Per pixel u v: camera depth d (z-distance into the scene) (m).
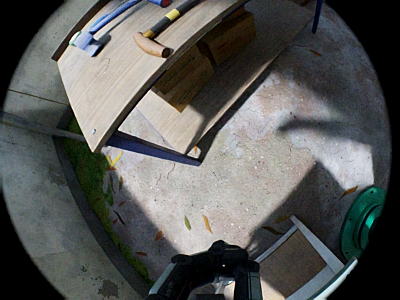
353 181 0.768
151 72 0.340
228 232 0.993
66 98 1.440
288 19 0.836
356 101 0.810
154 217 1.160
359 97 0.801
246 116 1.067
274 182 0.956
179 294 0.090
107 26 0.461
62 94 1.368
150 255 1.126
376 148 0.714
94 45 0.440
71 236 0.937
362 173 0.746
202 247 1.025
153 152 0.605
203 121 0.917
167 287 0.089
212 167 1.088
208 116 0.912
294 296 0.304
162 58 0.338
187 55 0.705
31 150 1.120
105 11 0.513
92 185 1.392
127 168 1.289
